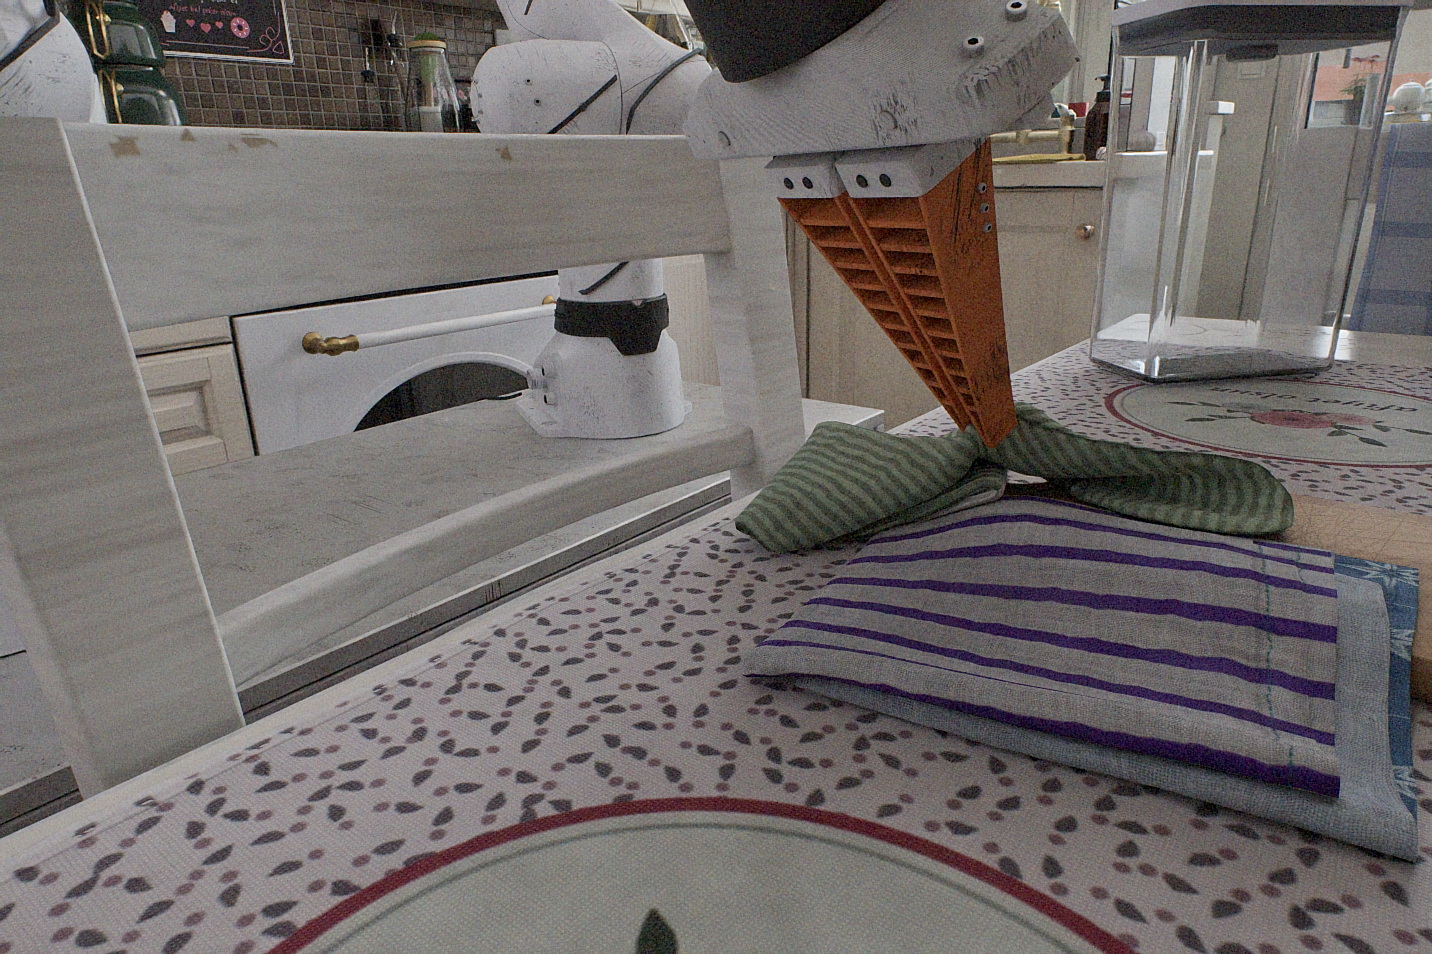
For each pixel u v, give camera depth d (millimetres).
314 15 1722
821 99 271
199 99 1596
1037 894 199
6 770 444
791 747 251
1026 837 215
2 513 268
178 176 315
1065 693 241
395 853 216
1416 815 217
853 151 296
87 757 289
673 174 510
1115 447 353
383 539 717
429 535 408
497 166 433
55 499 278
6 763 450
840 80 258
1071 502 365
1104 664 271
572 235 466
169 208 311
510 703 276
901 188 278
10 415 269
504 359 1464
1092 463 361
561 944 189
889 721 262
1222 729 221
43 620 277
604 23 933
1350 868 203
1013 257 1745
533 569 669
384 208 386
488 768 246
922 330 333
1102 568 304
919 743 251
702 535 398
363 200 378
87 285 284
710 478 839
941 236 288
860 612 308
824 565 366
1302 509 367
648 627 320
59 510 279
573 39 960
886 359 1969
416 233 399
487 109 862
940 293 307
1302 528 348
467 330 1402
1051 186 1689
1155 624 281
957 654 279
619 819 225
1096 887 200
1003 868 206
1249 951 183
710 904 198
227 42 1609
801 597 339
